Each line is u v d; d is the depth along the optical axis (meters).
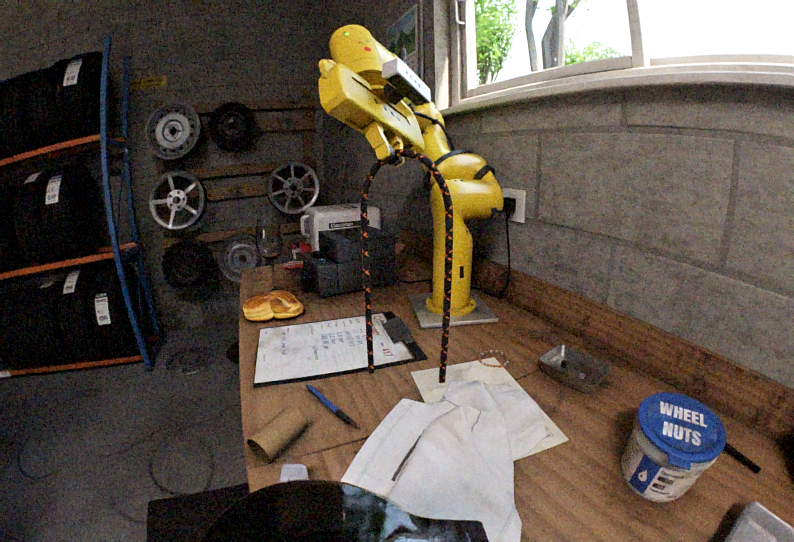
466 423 0.369
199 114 2.071
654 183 0.464
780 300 0.272
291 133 2.455
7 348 1.143
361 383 0.527
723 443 0.213
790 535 0.100
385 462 0.361
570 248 0.671
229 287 2.558
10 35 0.911
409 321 0.753
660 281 0.480
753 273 0.316
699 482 0.246
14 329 1.173
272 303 0.745
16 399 1.121
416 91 0.395
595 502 0.272
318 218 1.432
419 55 1.088
